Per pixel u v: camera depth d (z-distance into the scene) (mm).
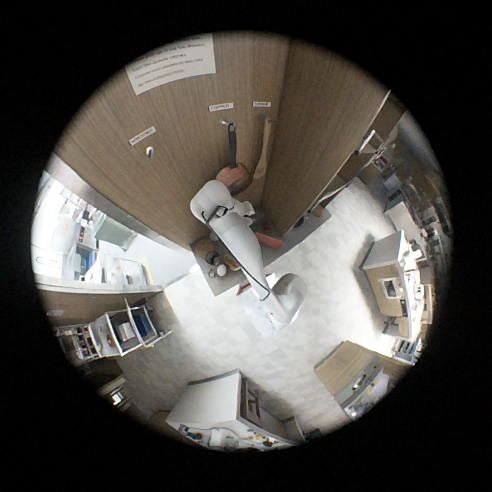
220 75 98
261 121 289
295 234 868
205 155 333
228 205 289
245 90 160
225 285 745
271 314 572
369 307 1309
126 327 754
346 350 889
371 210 2155
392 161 1888
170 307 1447
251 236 232
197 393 666
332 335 1234
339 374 582
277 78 126
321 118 172
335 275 1604
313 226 894
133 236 1854
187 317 1411
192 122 203
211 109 190
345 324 1274
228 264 774
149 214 409
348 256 1710
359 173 2540
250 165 491
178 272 1643
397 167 1811
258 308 792
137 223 389
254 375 1063
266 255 814
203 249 812
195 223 661
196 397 583
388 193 2492
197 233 770
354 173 498
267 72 104
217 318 1427
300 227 889
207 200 226
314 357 1116
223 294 1551
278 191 609
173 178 339
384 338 889
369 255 1573
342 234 1866
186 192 433
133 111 83
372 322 1166
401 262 703
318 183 350
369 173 2158
